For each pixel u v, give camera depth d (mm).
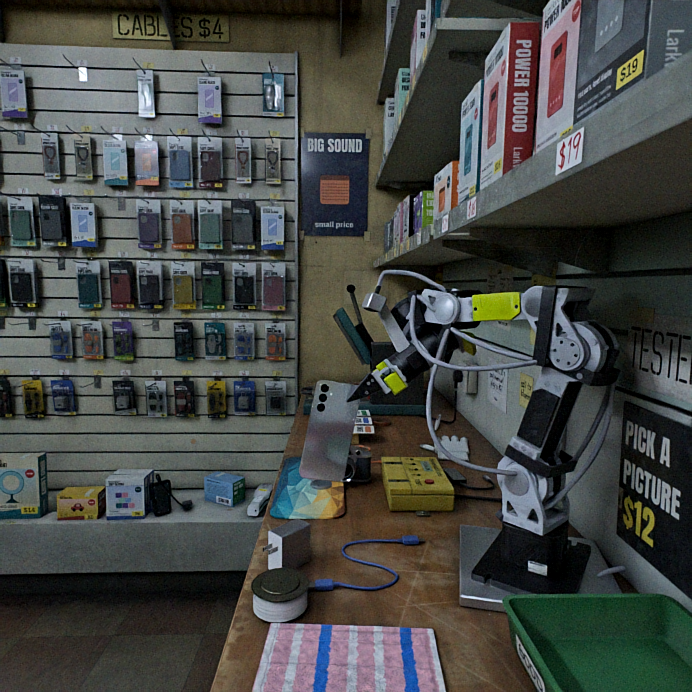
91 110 2116
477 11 810
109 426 2250
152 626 1838
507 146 565
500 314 737
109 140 2091
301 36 2122
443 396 1983
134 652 1711
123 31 2099
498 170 581
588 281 852
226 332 2219
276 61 2111
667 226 655
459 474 1132
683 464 626
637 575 725
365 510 967
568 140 363
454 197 925
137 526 1975
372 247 2214
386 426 1548
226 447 2270
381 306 815
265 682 545
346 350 2258
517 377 1190
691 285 610
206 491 2168
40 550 1977
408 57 1731
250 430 2265
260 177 2156
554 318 673
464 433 1484
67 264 2176
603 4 364
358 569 767
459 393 1737
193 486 2285
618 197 520
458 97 1168
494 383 1356
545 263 987
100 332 2177
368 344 1784
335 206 2189
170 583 2033
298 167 2174
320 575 750
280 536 742
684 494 625
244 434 2267
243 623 644
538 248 785
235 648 601
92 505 1994
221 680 553
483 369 699
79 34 2105
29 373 2219
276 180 2132
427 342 845
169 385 2237
